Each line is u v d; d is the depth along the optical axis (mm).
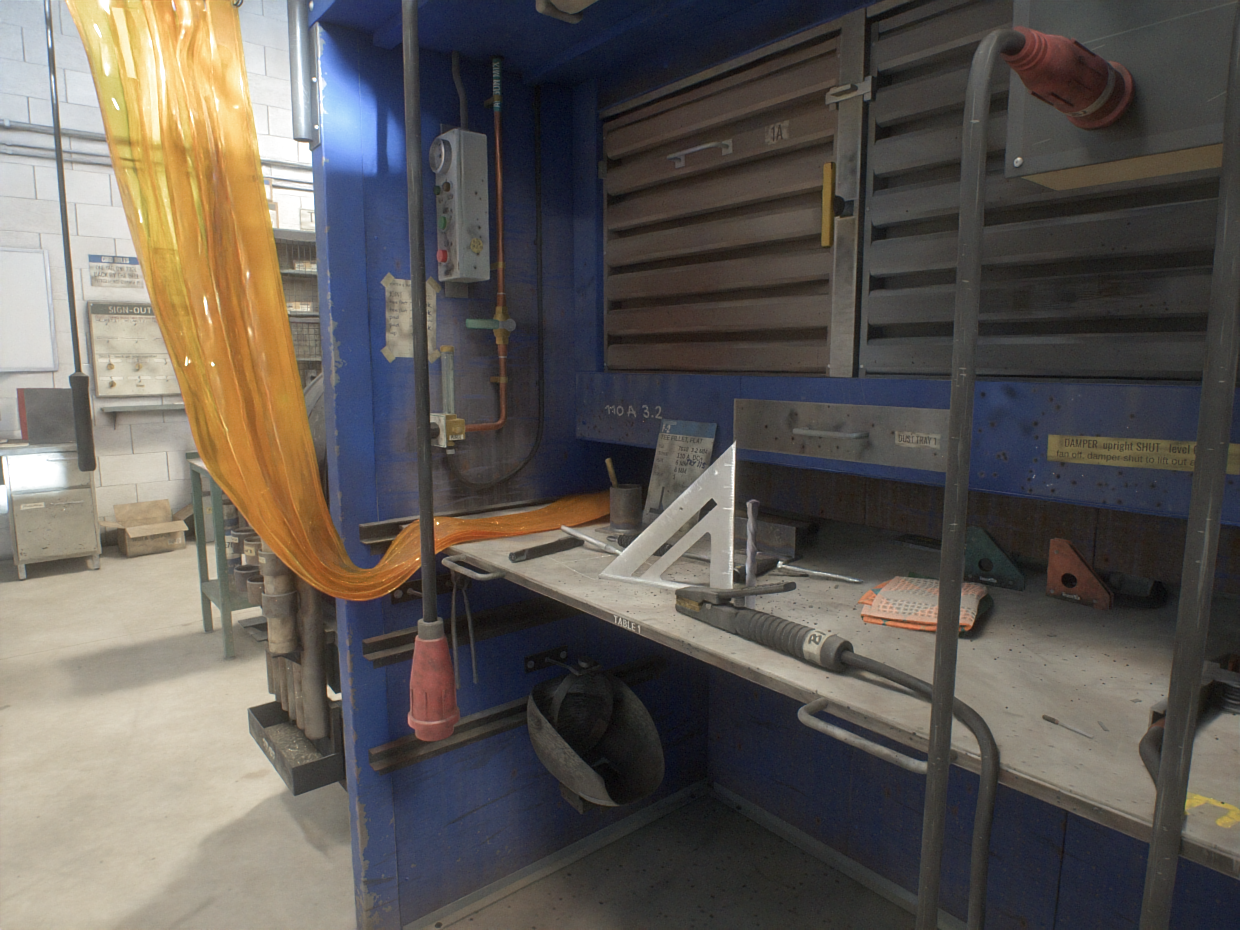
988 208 1014
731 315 1376
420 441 1064
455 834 1671
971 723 643
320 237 1375
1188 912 1284
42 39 4532
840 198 1127
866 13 1107
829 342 1221
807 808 1921
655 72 1442
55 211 4677
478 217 1440
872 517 1701
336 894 1750
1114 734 648
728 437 1387
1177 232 850
